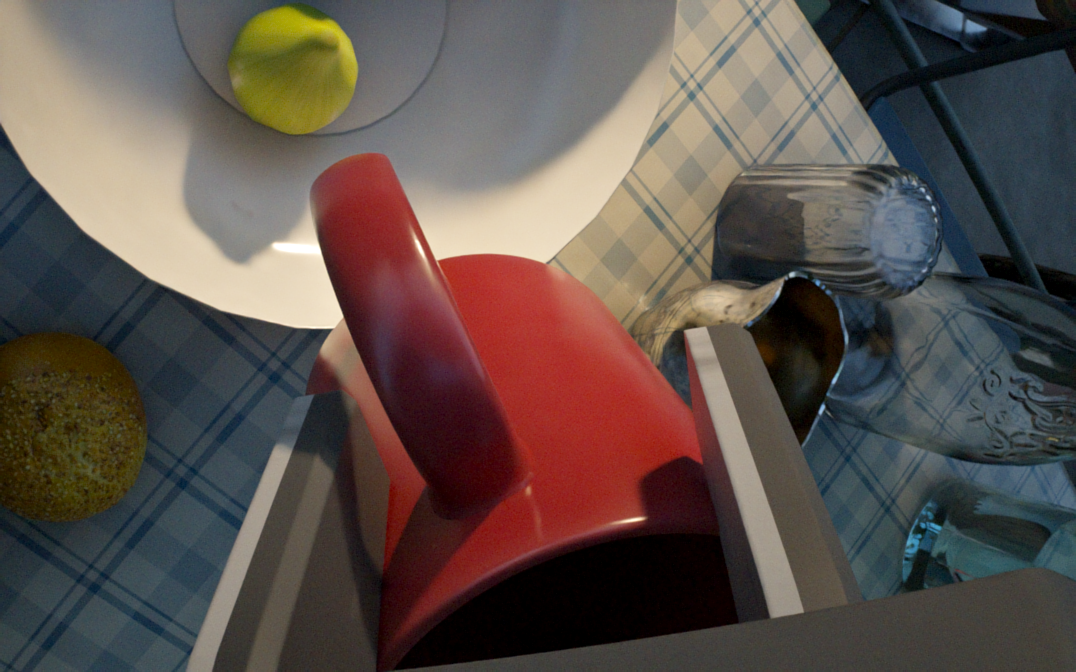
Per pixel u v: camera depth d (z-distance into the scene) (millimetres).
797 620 61
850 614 61
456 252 351
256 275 317
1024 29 1400
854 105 486
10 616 334
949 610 59
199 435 359
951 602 59
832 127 481
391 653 113
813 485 90
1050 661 54
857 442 531
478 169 370
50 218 319
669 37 341
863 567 555
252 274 316
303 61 301
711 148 447
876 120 888
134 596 356
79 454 306
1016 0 1380
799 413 404
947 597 60
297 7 312
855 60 1442
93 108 299
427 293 112
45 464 301
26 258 317
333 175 133
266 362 366
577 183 351
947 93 1557
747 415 101
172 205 315
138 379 344
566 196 351
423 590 115
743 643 61
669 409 149
